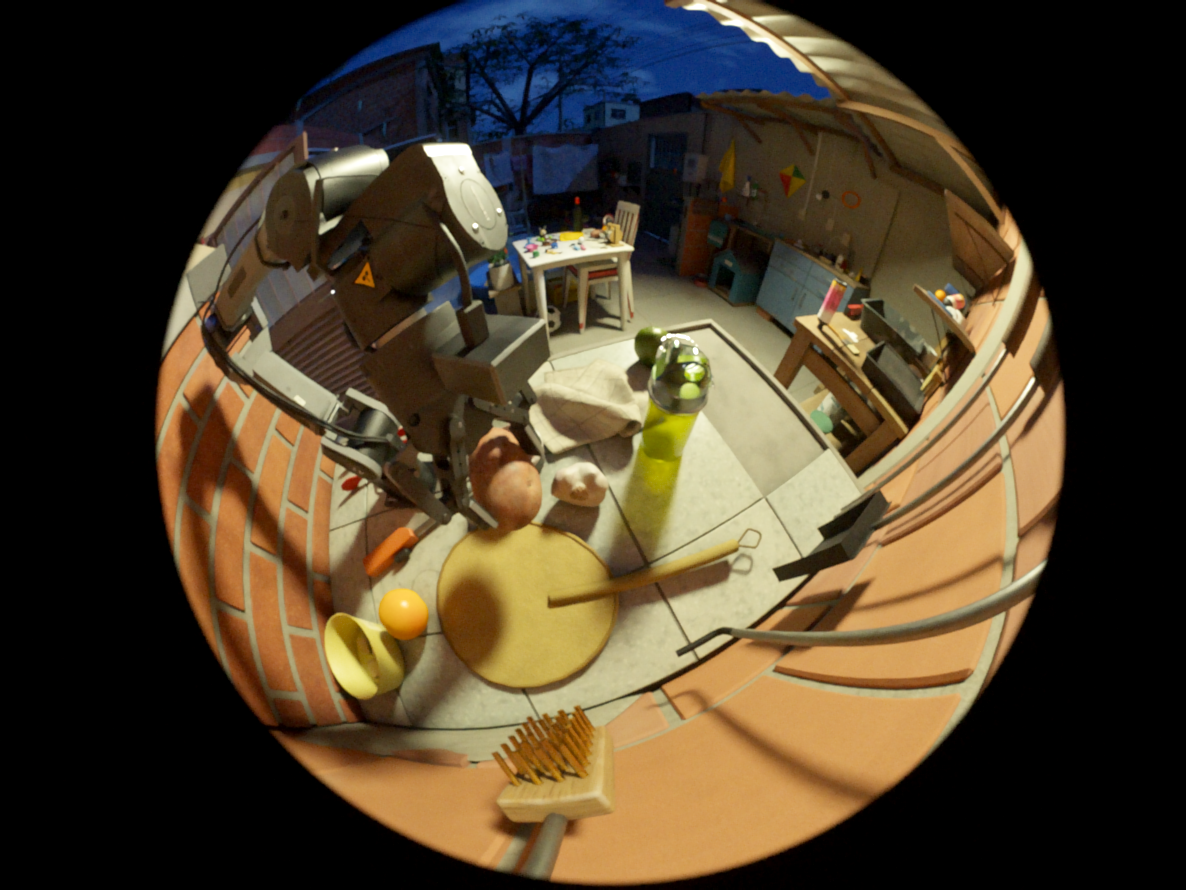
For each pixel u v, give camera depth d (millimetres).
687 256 2645
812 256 1547
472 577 276
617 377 451
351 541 280
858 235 1226
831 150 861
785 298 1994
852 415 702
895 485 294
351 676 129
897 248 936
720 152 1921
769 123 1134
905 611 72
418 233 75
